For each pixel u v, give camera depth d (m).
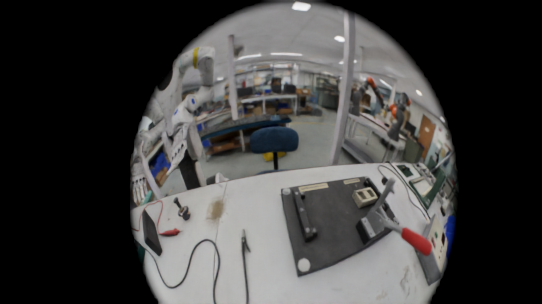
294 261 0.182
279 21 0.743
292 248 0.185
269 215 0.249
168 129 0.289
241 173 1.707
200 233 0.202
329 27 0.808
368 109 5.800
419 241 0.078
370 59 1.502
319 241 0.191
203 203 0.258
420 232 0.198
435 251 0.100
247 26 0.710
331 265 0.175
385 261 0.173
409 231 0.099
